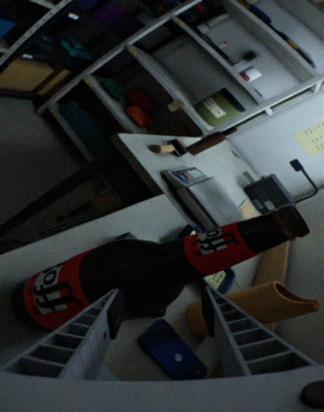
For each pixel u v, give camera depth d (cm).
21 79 158.6
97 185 197.4
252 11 122.0
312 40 145.5
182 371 37.7
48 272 25.7
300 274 73.0
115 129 207.6
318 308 39.4
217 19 158.6
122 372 31.6
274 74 162.8
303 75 139.3
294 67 141.8
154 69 155.0
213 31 166.7
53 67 171.3
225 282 63.6
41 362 6.8
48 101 184.7
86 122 184.2
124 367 32.4
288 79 160.6
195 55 177.2
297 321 51.7
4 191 136.2
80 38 204.1
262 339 8.7
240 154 187.8
